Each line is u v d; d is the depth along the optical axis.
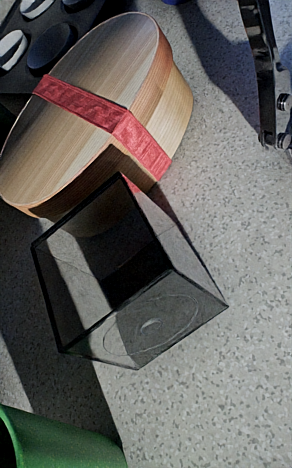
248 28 0.183
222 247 0.267
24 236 0.383
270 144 0.227
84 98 0.297
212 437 0.223
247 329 0.237
